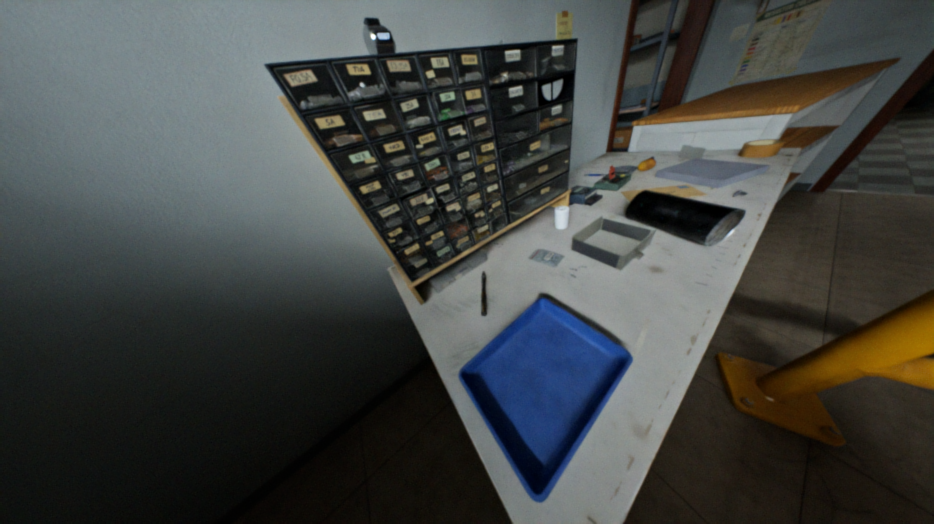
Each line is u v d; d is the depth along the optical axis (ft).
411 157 1.248
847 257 3.511
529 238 2.167
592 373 1.002
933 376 1.446
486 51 1.192
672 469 2.074
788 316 2.973
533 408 0.939
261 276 1.717
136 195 1.210
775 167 2.240
